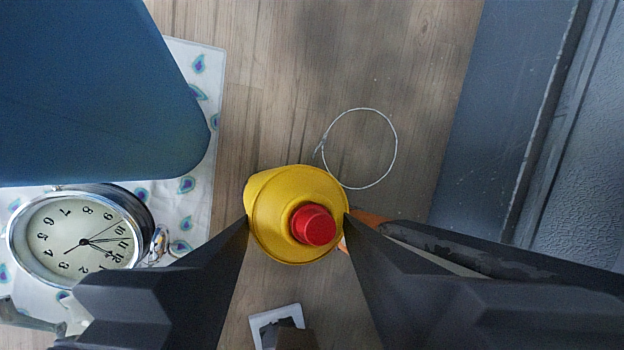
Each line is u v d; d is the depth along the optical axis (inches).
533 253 3.16
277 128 10.22
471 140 10.29
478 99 10.19
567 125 7.77
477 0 10.41
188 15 8.92
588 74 7.43
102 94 2.43
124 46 2.47
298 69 9.88
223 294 3.74
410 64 10.53
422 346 2.36
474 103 10.34
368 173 11.25
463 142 10.65
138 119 3.36
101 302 2.33
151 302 2.18
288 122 10.24
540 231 8.14
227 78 9.55
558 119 8.01
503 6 9.60
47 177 2.93
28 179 2.73
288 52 9.69
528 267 2.85
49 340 10.57
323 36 9.77
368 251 3.45
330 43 9.86
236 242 4.19
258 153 10.31
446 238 4.09
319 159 10.77
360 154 11.01
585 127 7.36
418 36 10.34
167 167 6.48
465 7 10.39
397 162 11.36
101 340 2.32
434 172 11.76
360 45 10.05
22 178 2.61
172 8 8.81
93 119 2.52
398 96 10.73
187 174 10.00
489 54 9.94
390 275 2.87
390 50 10.28
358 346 13.20
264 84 9.80
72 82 2.02
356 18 9.82
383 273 3.05
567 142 7.73
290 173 4.49
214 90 9.53
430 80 10.81
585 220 7.14
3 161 2.09
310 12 9.52
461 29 10.56
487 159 9.53
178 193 10.10
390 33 10.14
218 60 9.34
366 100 10.55
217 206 10.50
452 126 11.30
